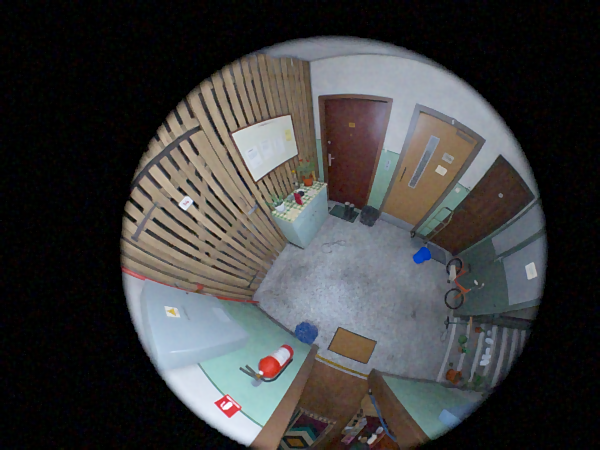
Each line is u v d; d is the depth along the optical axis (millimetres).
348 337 1410
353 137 1263
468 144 535
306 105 950
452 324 1322
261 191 1128
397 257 1976
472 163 650
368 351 1299
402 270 1861
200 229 642
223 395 166
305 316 1560
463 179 875
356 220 2365
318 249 2065
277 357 571
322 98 820
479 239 1253
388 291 1709
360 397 945
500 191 572
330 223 2331
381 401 594
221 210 780
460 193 1037
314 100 866
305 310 1601
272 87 425
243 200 931
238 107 376
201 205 582
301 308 1613
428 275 1794
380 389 747
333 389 1031
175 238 441
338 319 1542
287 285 1772
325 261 1961
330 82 605
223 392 180
